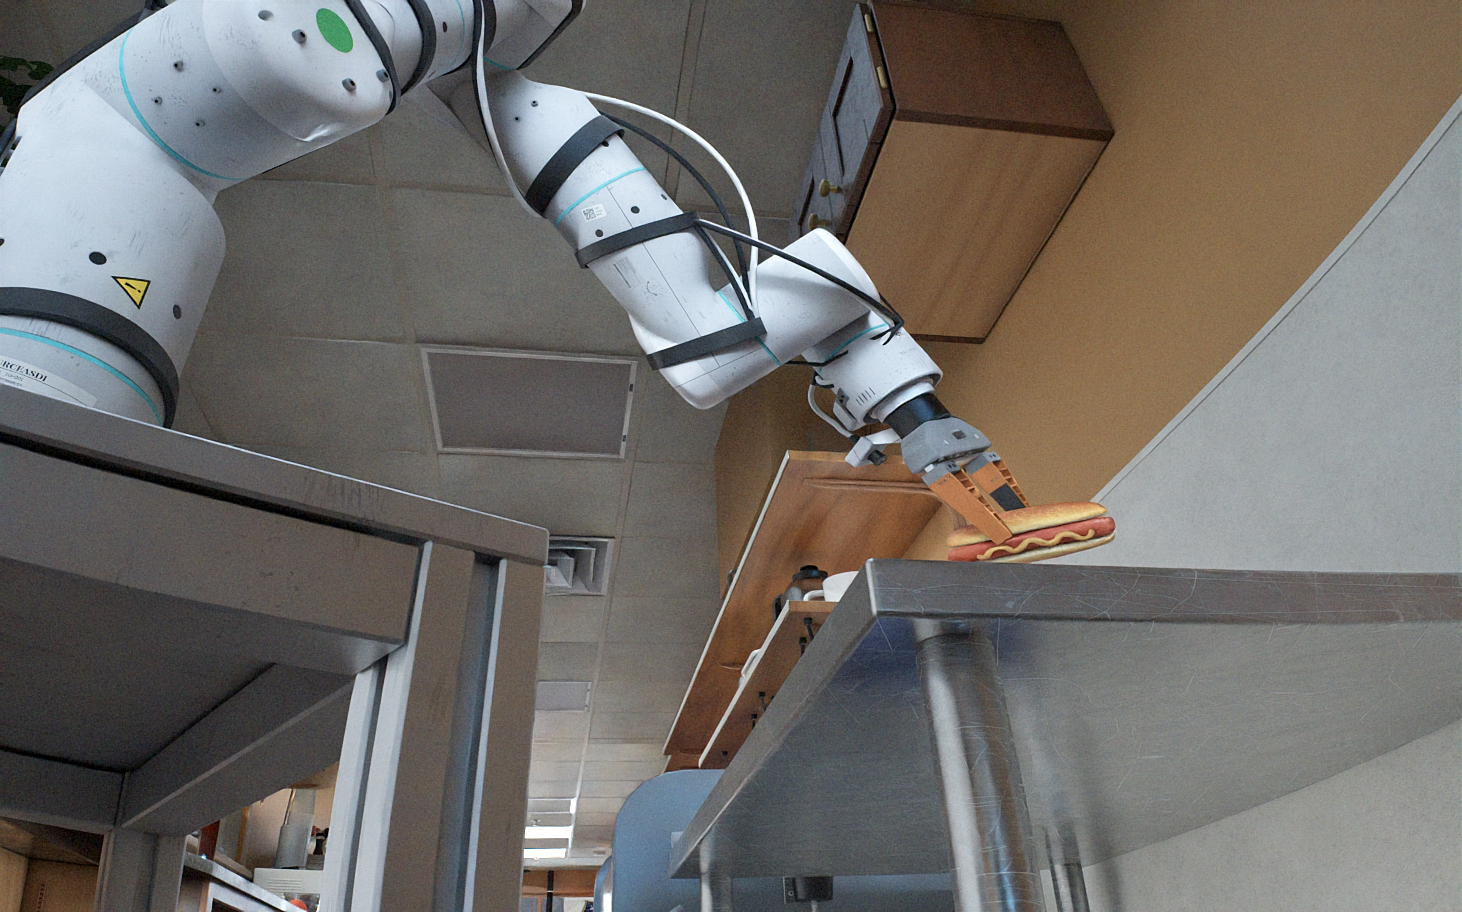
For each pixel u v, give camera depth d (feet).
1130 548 4.123
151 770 1.666
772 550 6.778
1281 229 3.305
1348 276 2.966
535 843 31.577
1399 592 1.698
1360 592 1.685
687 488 11.551
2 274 1.377
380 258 8.022
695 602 14.607
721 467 10.243
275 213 7.542
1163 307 4.002
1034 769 2.483
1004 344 5.490
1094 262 4.571
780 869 3.834
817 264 3.003
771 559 6.907
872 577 1.567
